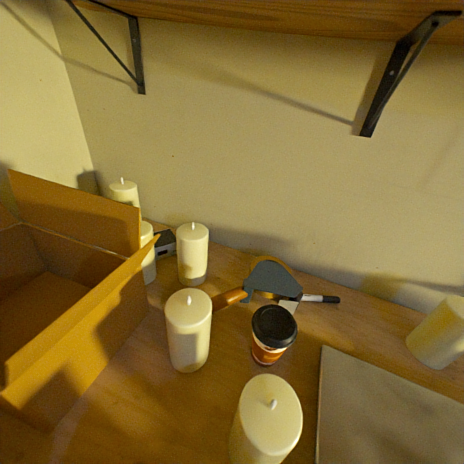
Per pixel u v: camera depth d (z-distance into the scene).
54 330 0.235
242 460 0.282
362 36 0.374
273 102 0.498
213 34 0.475
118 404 0.373
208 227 0.749
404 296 0.620
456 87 0.390
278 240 0.676
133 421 0.358
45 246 0.509
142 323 0.490
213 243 0.745
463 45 0.364
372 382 0.402
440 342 0.453
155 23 0.504
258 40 0.453
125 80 0.596
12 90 0.557
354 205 0.547
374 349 0.504
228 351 0.463
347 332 0.531
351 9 0.259
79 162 0.752
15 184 0.451
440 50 0.377
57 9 0.569
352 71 0.426
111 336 0.406
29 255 0.520
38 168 0.649
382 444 0.336
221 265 0.666
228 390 0.406
